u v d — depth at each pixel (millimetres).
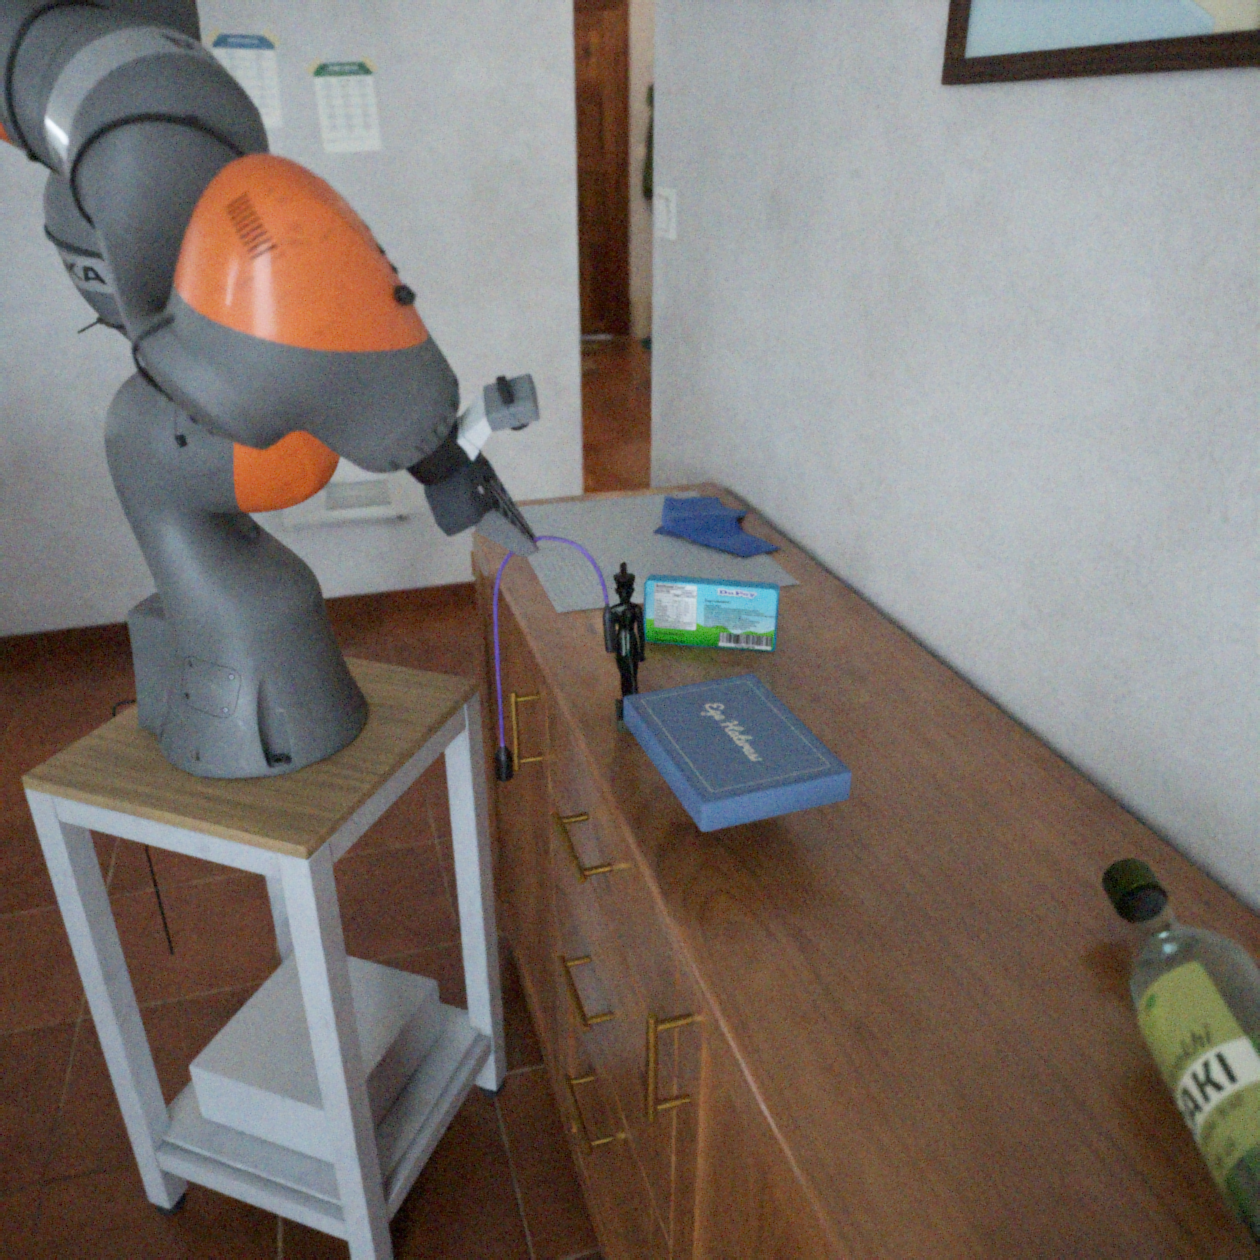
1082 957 744
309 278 597
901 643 1201
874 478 1284
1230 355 765
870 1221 564
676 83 1738
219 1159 1393
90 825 1161
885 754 988
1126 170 837
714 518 1539
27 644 3035
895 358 1203
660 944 861
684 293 1829
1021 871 831
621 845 949
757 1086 646
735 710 915
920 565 1208
